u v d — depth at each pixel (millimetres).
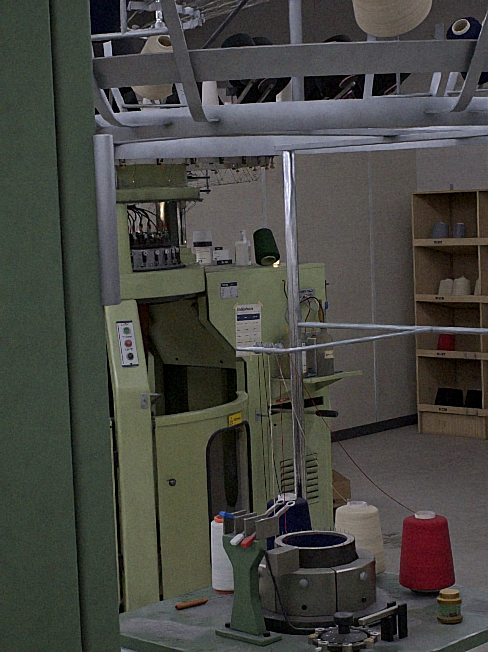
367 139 3341
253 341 6550
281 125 2476
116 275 474
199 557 5926
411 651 2866
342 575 3032
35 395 452
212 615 3174
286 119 2475
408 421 11440
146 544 5785
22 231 447
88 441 471
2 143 440
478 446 10358
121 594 5997
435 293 11110
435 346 11129
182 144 3603
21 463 449
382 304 11178
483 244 10451
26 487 451
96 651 476
